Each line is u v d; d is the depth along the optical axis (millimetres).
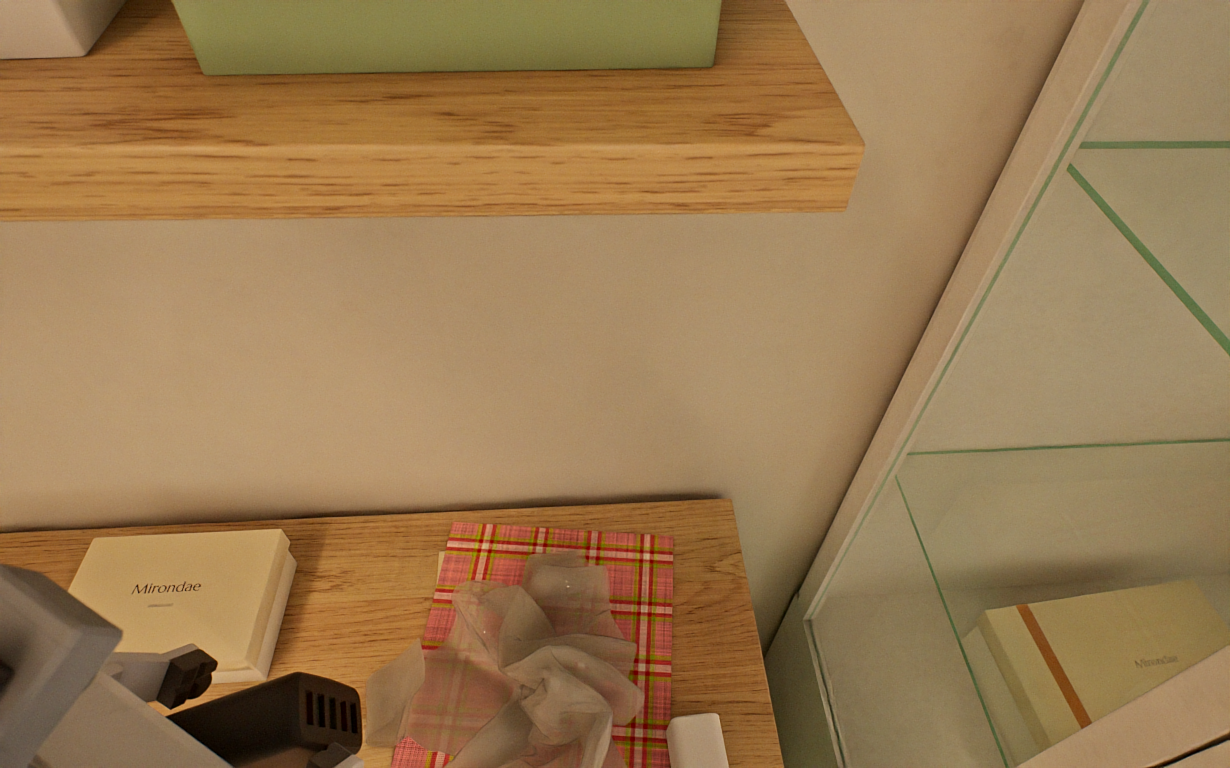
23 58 269
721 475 776
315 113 252
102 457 665
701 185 262
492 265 534
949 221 538
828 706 889
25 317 534
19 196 242
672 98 271
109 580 626
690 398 672
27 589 176
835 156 257
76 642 170
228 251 505
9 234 480
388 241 510
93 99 252
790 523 870
